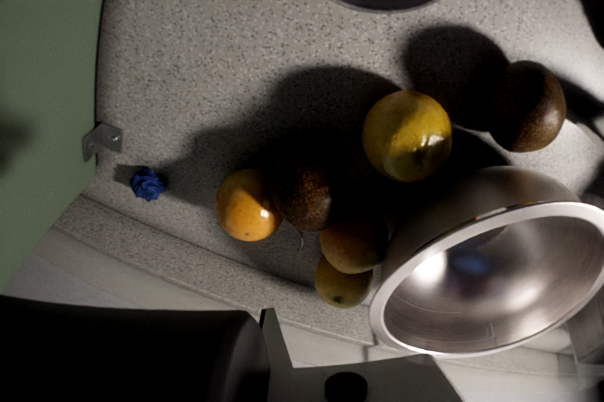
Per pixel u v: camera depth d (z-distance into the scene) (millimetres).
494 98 201
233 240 423
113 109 304
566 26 176
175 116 303
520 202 187
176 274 396
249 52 250
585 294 228
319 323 434
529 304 311
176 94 285
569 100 220
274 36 239
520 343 297
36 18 142
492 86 204
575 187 282
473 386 463
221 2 222
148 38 247
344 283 342
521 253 334
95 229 384
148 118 308
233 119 298
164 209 401
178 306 381
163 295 382
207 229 415
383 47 232
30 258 323
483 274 369
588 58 186
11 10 112
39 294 301
